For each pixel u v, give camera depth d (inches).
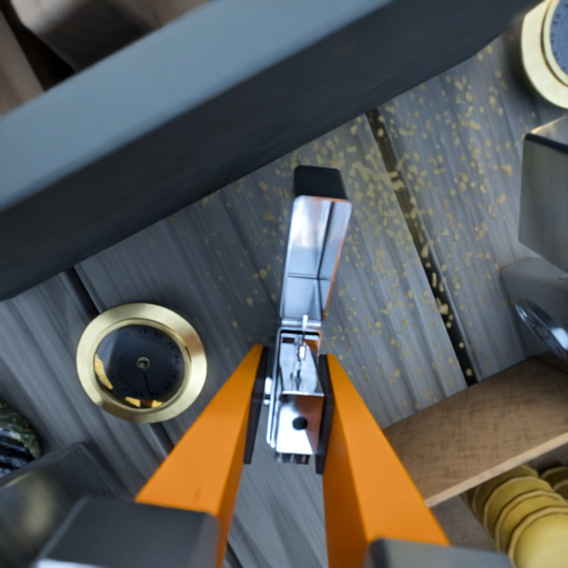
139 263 5.34
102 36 2.61
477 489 4.82
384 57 2.61
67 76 3.52
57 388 5.64
